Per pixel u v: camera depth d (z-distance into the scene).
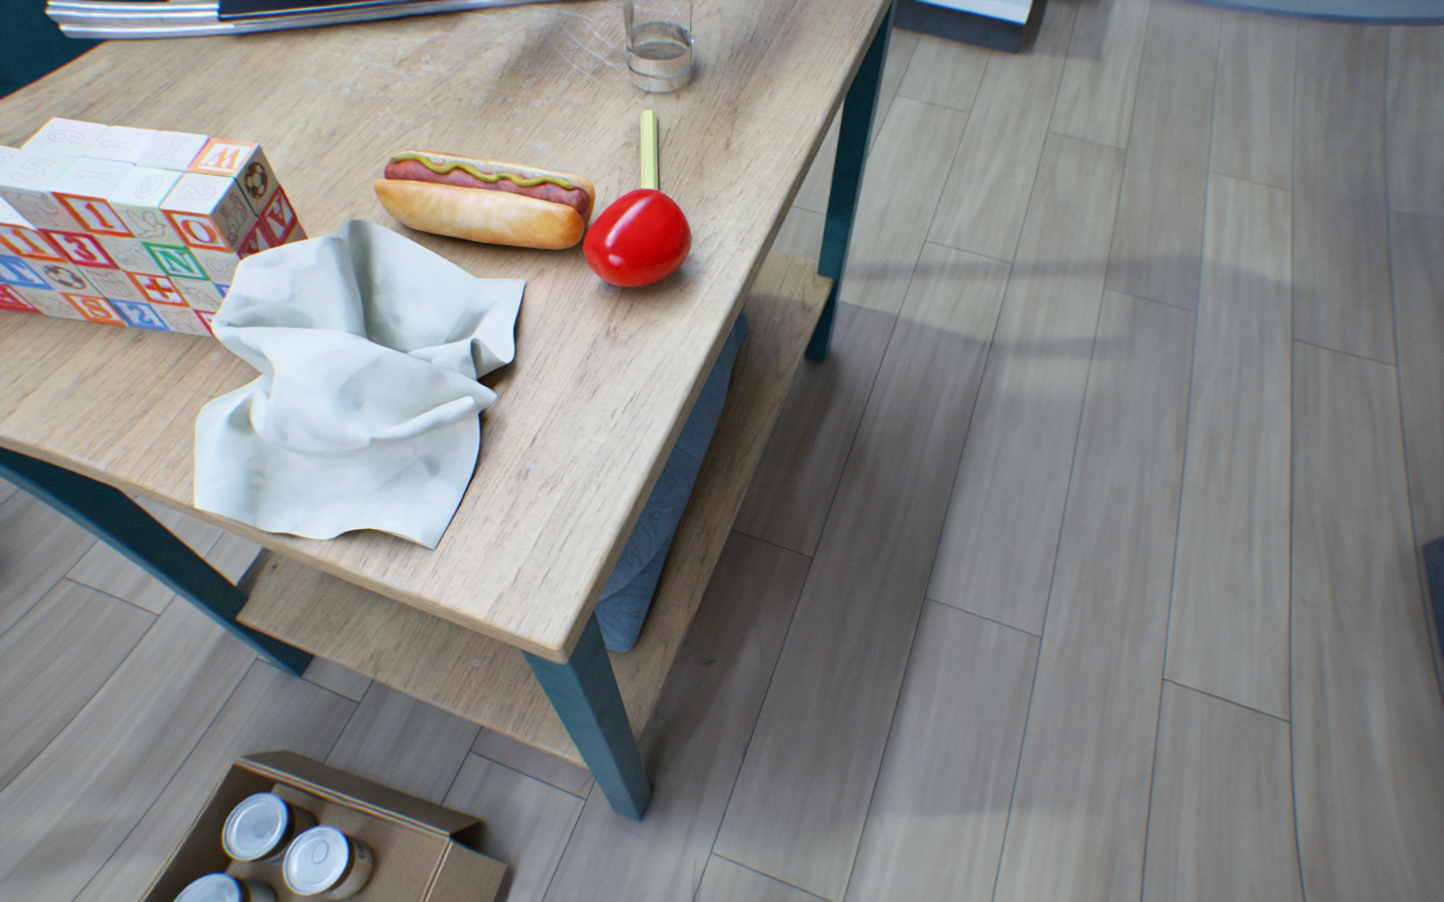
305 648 1.035
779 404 1.244
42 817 1.135
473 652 1.033
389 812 1.017
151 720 1.196
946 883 1.094
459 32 0.766
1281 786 1.165
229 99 0.709
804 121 0.700
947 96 2.016
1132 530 1.382
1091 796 1.154
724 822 1.133
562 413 0.536
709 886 1.090
